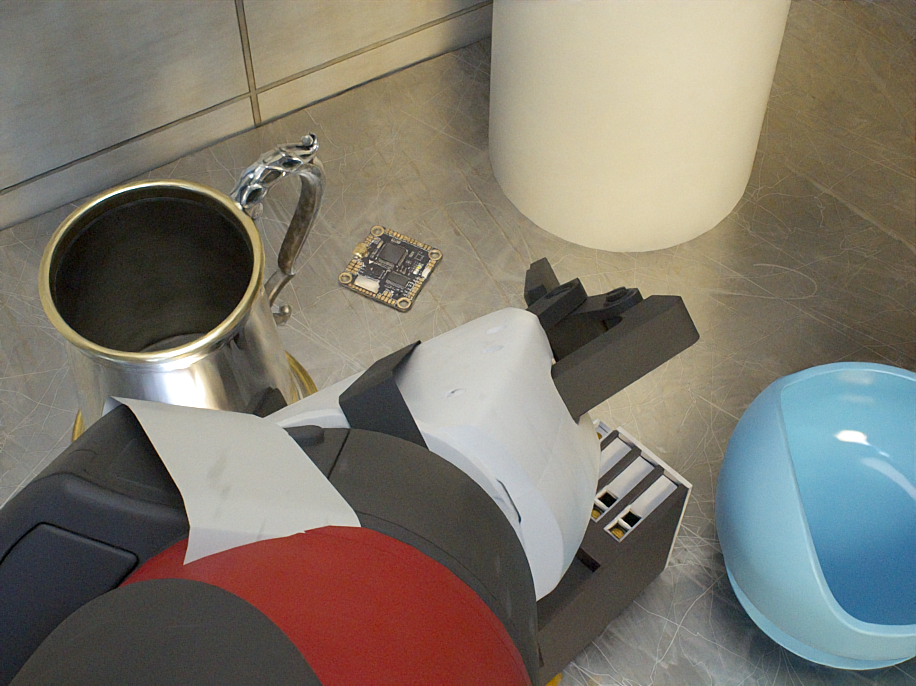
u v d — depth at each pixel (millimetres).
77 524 264
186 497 248
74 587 266
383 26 760
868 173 751
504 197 741
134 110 719
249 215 587
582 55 624
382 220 733
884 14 812
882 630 559
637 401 679
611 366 388
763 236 730
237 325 559
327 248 724
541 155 690
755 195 743
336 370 687
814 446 648
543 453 344
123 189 581
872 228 733
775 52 659
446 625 238
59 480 264
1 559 269
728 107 655
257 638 206
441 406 342
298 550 243
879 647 568
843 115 772
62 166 723
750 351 694
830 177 750
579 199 699
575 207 705
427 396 352
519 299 709
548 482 339
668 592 629
